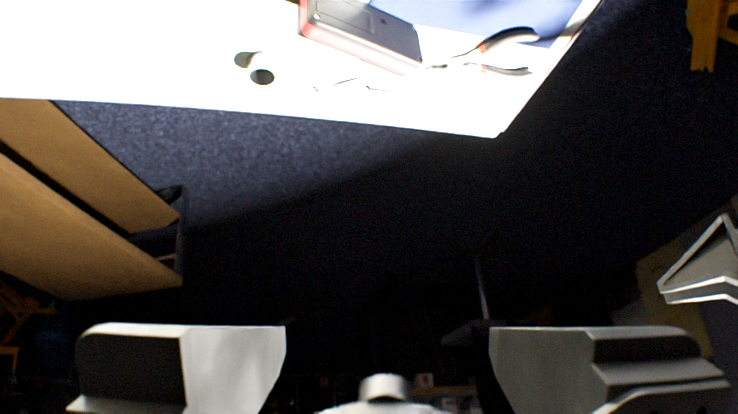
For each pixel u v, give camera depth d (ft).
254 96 1.825
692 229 10.038
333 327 14.321
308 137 6.428
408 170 7.319
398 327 12.201
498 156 7.170
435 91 1.887
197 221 8.143
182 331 0.383
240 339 0.485
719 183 8.437
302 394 18.192
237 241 8.920
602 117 6.489
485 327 8.549
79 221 4.834
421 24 1.582
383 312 11.320
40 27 1.401
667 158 7.537
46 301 11.023
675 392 0.324
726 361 8.938
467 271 11.184
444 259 10.441
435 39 1.651
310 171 7.131
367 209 8.262
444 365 12.070
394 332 11.262
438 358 11.055
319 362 18.440
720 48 5.337
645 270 11.302
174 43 1.554
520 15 1.570
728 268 1.263
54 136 5.019
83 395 0.382
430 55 1.717
